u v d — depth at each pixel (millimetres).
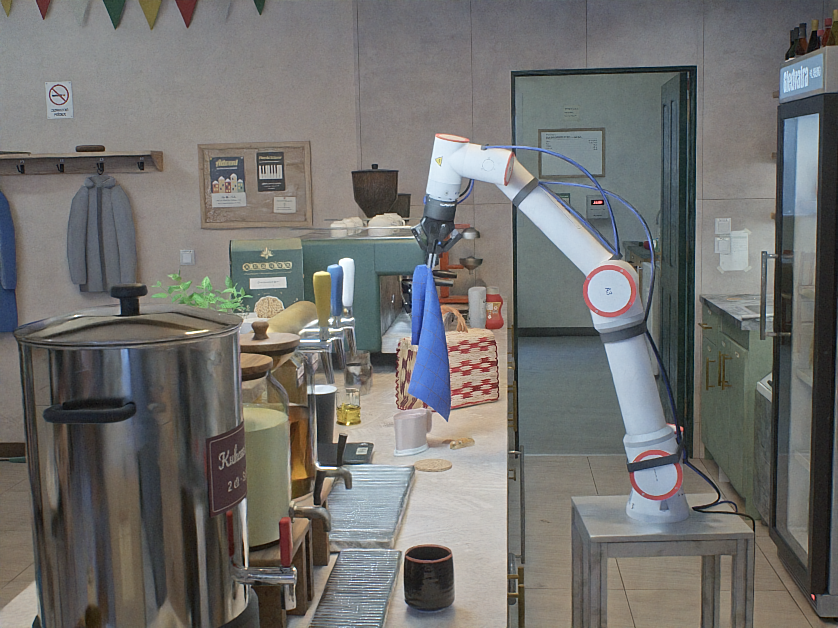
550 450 6043
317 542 1844
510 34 5602
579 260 2524
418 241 2543
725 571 4168
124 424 1130
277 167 5785
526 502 5104
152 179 5869
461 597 1696
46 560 1182
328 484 1815
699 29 5516
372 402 3169
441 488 2287
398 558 1866
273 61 5728
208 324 1186
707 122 5572
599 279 2352
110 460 1133
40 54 5834
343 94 5718
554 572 4204
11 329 5989
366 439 2727
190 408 1160
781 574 4123
